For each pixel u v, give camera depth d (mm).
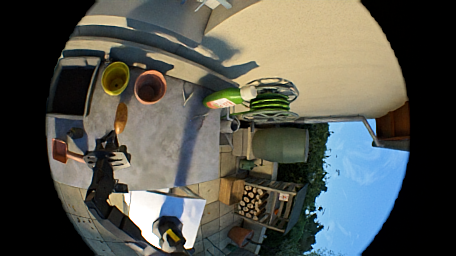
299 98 840
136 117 341
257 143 1702
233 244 1973
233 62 483
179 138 476
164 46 336
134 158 327
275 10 180
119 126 250
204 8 285
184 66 378
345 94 542
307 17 163
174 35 250
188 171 498
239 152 1883
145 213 381
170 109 447
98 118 220
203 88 571
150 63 321
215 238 1587
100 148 150
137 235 97
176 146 464
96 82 195
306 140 1250
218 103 503
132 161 319
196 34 289
